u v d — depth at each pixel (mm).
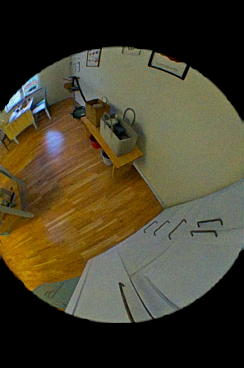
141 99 709
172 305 77
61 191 1305
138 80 546
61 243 1075
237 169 296
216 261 127
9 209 607
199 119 412
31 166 1351
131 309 126
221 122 269
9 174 792
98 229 1216
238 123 133
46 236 1062
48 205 1213
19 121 1006
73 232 1156
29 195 1198
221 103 169
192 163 676
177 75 260
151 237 749
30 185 1249
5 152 1343
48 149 1493
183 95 379
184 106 443
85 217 1244
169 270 271
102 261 772
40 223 1105
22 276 536
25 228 1013
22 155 1390
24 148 1447
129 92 744
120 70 548
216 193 493
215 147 415
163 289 181
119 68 527
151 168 1232
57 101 2104
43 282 703
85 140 1621
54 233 1103
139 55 248
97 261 823
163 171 1064
